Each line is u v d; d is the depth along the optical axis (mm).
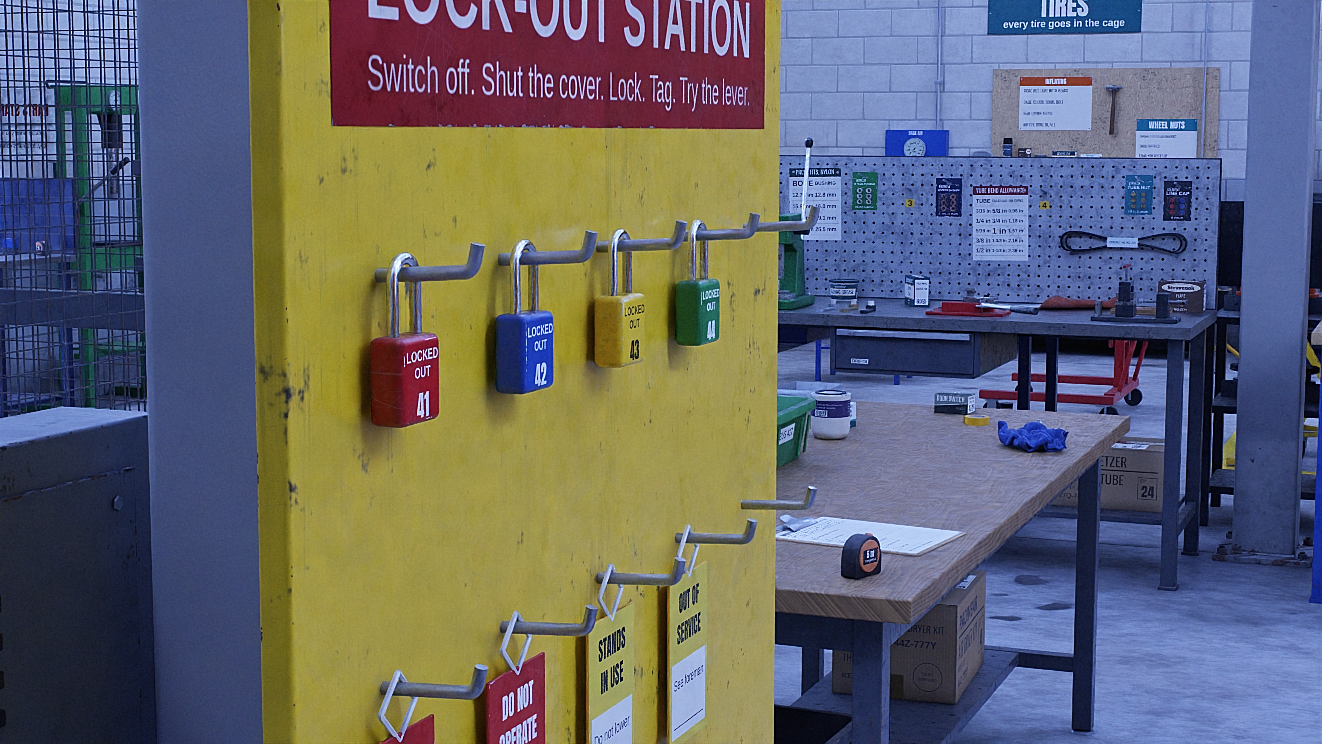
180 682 1196
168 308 1170
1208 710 5368
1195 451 7292
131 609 1248
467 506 1042
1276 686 5603
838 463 4367
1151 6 14094
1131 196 7343
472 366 1039
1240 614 6441
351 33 911
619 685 1222
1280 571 7075
